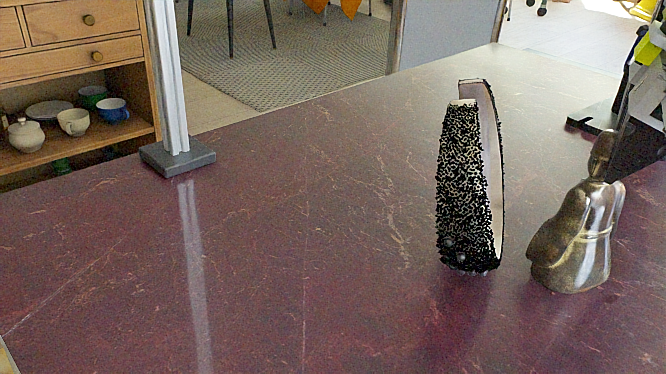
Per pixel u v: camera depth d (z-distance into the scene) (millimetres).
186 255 460
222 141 636
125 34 1529
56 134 1643
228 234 487
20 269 438
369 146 642
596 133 691
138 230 487
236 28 3684
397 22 2137
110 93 1907
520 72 881
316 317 407
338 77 3001
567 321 416
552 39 3805
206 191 545
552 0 4766
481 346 391
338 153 624
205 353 374
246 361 370
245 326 396
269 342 385
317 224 506
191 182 558
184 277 437
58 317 396
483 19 2114
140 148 589
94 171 567
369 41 3575
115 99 1735
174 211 513
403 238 494
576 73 887
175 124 565
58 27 1405
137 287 426
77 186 542
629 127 347
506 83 837
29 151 1541
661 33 349
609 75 894
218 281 435
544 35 3880
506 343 394
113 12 1481
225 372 362
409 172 595
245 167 588
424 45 2181
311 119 698
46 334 383
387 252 476
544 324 412
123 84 1789
